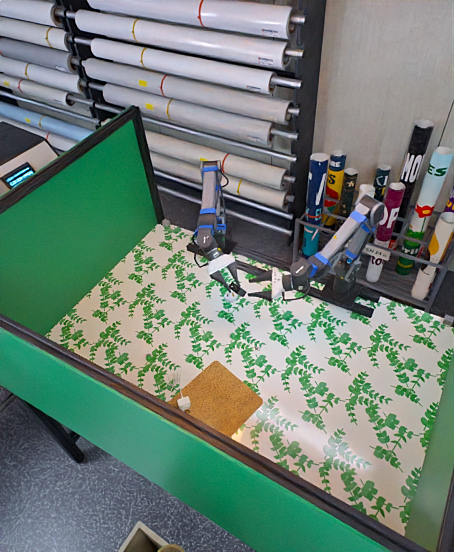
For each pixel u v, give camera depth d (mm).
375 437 1421
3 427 2427
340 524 719
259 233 3358
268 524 966
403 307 1765
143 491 2142
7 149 2030
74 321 1842
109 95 3180
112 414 1047
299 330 1724
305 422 1469
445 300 2790
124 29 2731
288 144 2994
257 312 1801
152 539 1569
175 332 1763
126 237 2051
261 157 3197
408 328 1695
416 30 2167
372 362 1605
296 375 1590
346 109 2610
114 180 1853
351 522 719
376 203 1498
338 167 2716
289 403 1519
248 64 2765
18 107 4092
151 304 1874
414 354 1616
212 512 1203
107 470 2223
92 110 3456
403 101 2409
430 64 2228
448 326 1689
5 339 1088
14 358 1190
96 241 1880
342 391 1536
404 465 1358
